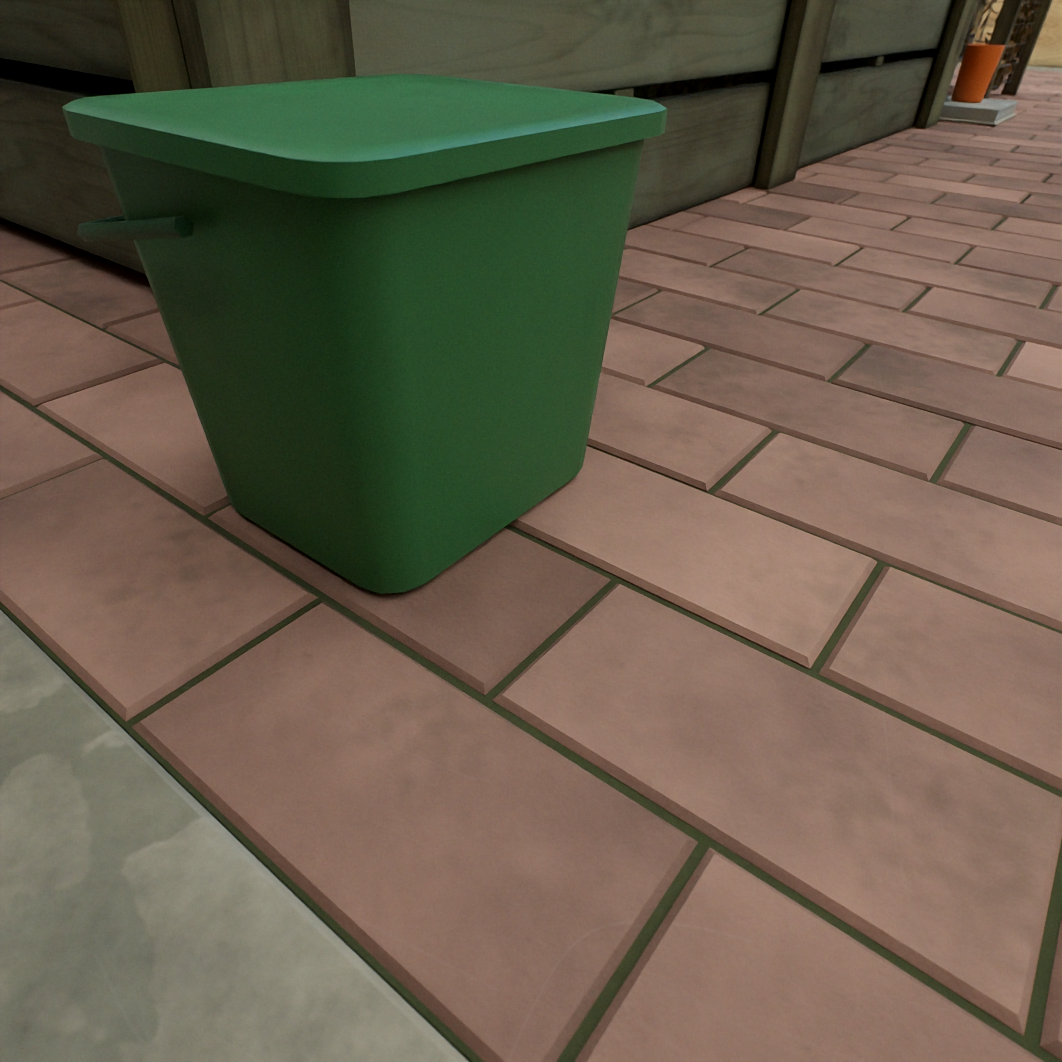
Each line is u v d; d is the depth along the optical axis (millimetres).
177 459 454
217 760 280
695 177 988
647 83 817
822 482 452
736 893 243
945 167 1323
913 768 285
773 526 412
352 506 320
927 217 1014
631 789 279
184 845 252
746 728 299
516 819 264
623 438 488
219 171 243
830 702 311
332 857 250
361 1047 206
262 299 278
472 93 359
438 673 323
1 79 672
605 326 390
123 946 225
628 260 810
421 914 236
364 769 279
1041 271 821
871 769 284
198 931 230
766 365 593
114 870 245
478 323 301
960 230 962
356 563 345
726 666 326
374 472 304
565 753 291
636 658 329
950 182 1214
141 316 649
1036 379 586
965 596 369
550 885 245
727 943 230
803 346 627
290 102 316
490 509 378
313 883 243
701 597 362
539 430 381
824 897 244
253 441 345
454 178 246
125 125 264
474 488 356
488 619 347
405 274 256
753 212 1009
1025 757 291
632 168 341
